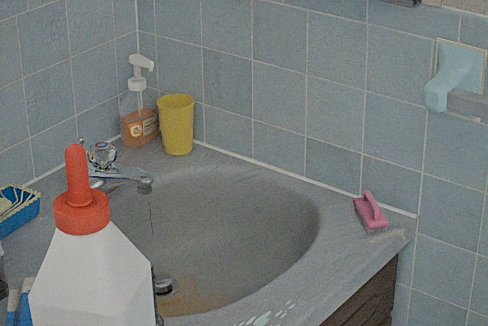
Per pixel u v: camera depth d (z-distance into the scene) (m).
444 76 1.245
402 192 1.439
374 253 1.351
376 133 1.426
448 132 1.343
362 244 1.372
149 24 1.644
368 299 1.404
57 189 1.531
